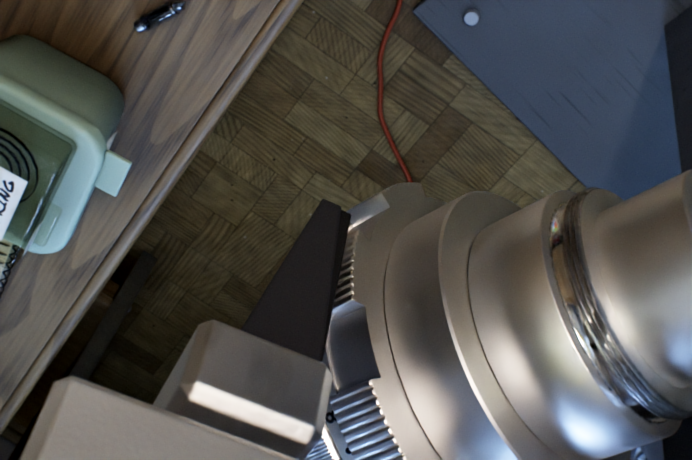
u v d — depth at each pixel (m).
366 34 1.278
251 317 0.135
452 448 0.159
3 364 0.719
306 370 0.127
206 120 0.578
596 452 0.164
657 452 0.625
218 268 1.530
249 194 1.445
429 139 1.343
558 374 0.154
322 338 0.138
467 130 1.325
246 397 0.121
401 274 0.167
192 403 0.119
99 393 0.108
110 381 1.707
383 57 1.291
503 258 0.163
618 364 0.153
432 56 1.278
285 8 0.531
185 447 0.109
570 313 0.155
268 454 0.112
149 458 0.106
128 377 1.693
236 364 0.123
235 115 1.379
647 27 1.193
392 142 1.350
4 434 1.703
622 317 0.154
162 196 0.614
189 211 1.482
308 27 1.288
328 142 1.374
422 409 0.159
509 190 1.362
